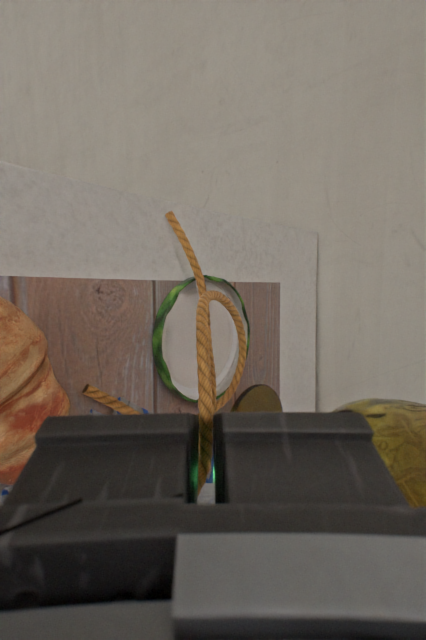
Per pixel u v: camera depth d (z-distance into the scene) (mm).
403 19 319
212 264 268
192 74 479
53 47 704
